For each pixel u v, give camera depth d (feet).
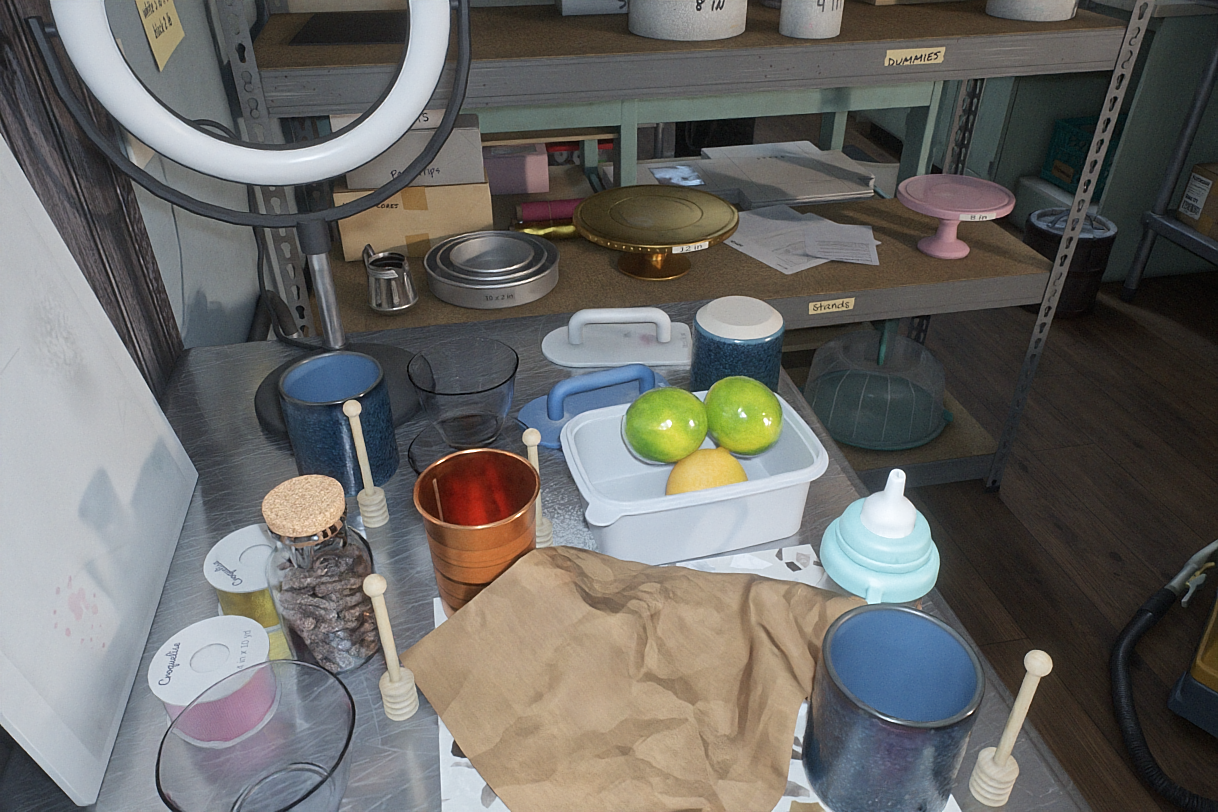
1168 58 8.620
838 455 2.460
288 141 5.957
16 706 1.452
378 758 1.667
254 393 2.723
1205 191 8.543
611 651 1.771
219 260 3.827
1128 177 9.278
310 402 2.102
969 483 6.989
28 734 1.464
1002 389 8.133
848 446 6.748
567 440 2.158
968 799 1.597
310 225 2.345
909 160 7.154
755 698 1.668
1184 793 4.675
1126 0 8.622
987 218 5.641
